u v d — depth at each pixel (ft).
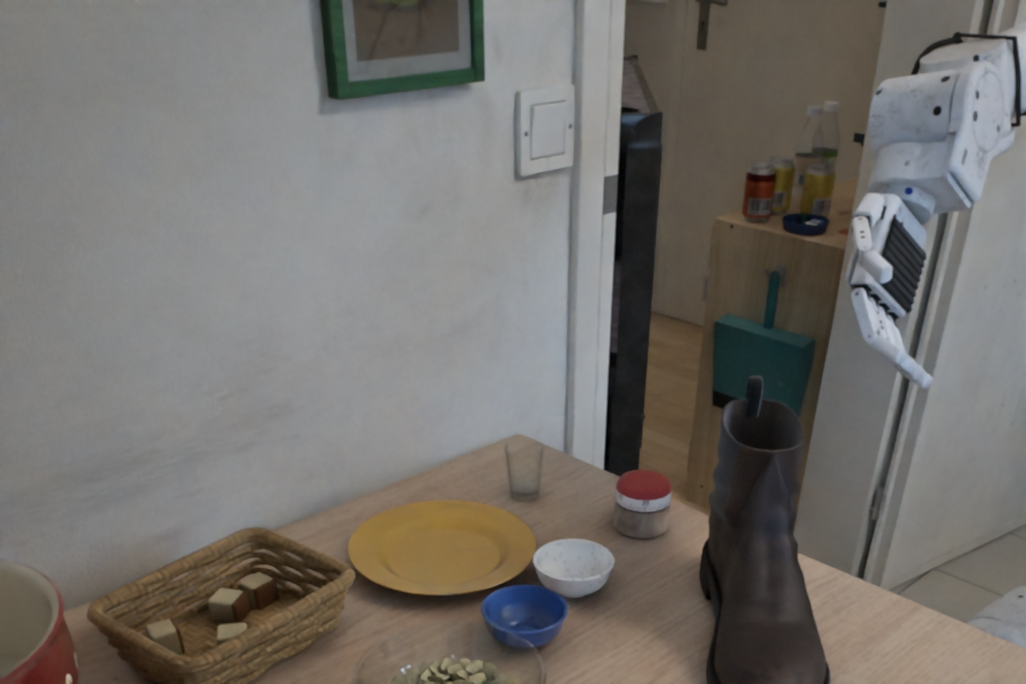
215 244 3.258
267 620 2.979
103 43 2.780
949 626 3.382
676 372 11.769
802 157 7.938
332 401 3.829
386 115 3.494
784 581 3.097
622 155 7.174
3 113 2.682
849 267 3.066
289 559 3.353
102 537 3.406
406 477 4.252
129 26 2.808
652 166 5.197
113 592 3.078
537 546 3.753
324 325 3.668
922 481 7.603
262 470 3.737
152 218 3.083
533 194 4.106
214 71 3.025
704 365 8.540
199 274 3.262
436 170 3.731
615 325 6.440
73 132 2.824
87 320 3.074
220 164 3.160
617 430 6.026
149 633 3.070
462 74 3.568
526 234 4.167
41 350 3.016
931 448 7.451
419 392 4.110
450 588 3.407
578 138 4.107
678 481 9.607
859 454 7.500
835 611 3.442
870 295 3.094
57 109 2.770
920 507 7.773
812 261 7.492
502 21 3.660
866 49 10.157
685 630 3.338
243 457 3.658
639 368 5.807
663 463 9.905
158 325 3.237
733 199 11.880
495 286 4.165
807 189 7.718
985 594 8.119
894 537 7.749
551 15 3.799
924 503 7.779
